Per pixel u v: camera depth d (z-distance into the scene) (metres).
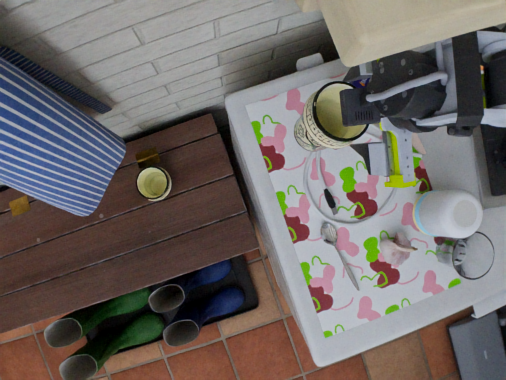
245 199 1.632
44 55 0.573
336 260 0.778
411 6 0.113
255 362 1.612
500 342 1.543
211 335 1.615
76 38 0.564
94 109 0.865
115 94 0.837
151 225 1.166
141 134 1.225
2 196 1.163
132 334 1.530
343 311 0.776
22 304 1.154
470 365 1.562
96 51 0.626
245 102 0.786
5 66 0.408
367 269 0.779
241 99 0.787
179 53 0.753
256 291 1.622
